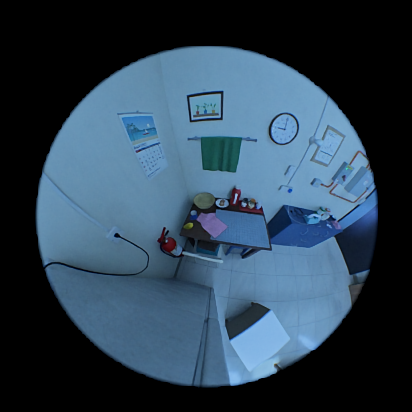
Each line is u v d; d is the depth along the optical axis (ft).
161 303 0.900
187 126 2.015
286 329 1.923
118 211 1.248
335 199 2.198
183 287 2.231
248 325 1.697
